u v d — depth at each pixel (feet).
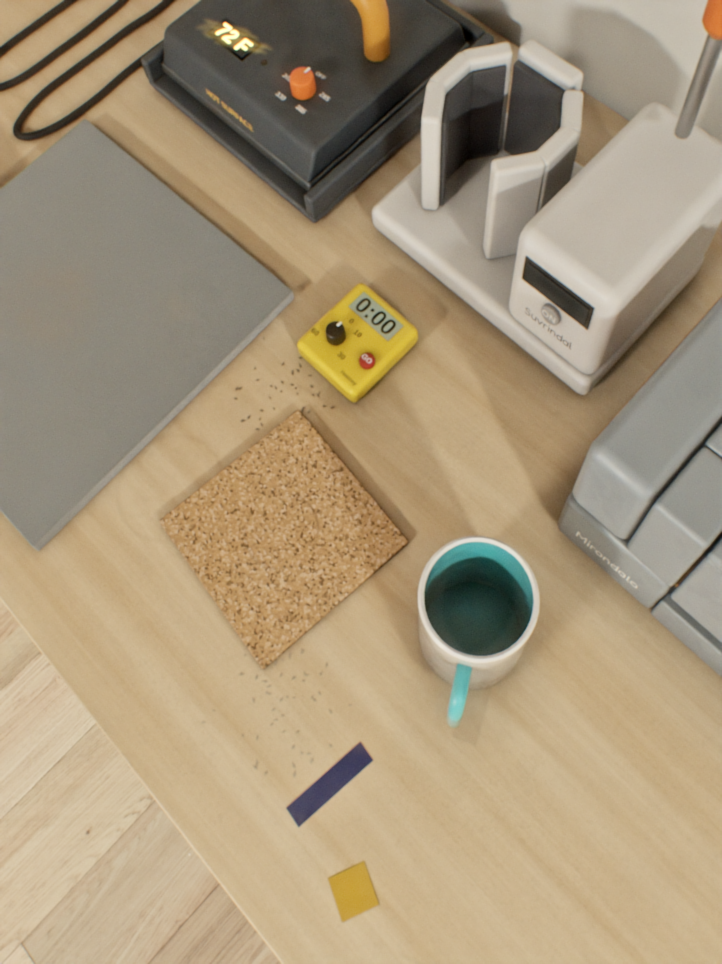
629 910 1.812
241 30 2.636
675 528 1.660
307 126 2.465
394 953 1.811
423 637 1.875
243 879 1.888
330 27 2.614
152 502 2.261
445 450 2.261
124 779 4.854
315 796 1.944
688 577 1.761
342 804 1.935
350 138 2.524
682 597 1.840
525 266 2.042
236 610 2.109
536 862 1.861
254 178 2.668
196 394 2.372
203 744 2.008
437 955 1.804
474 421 2.288
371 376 2.289
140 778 1.989
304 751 1.986
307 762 1.976
